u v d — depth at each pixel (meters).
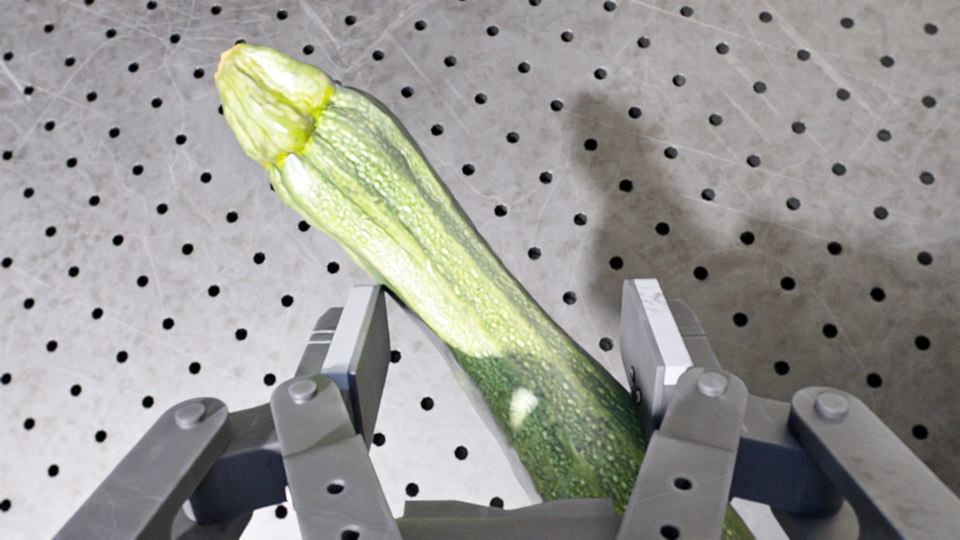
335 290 0.308
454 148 0.318
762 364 0.282
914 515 0.095
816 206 0.294
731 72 0.312
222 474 0.119
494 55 0.326
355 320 0.147
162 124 0.337
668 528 0.089
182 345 0.310
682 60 0.316
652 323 0.141
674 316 0.151
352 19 0.344
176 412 0.118
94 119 0.342
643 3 0.324
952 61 0.302
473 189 0.312
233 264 0.316
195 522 0.123
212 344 0.309
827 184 0.296
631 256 0.298
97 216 0.329
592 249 0.300
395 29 0.335
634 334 0.150
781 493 0.119
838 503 0.118
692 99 0.311
